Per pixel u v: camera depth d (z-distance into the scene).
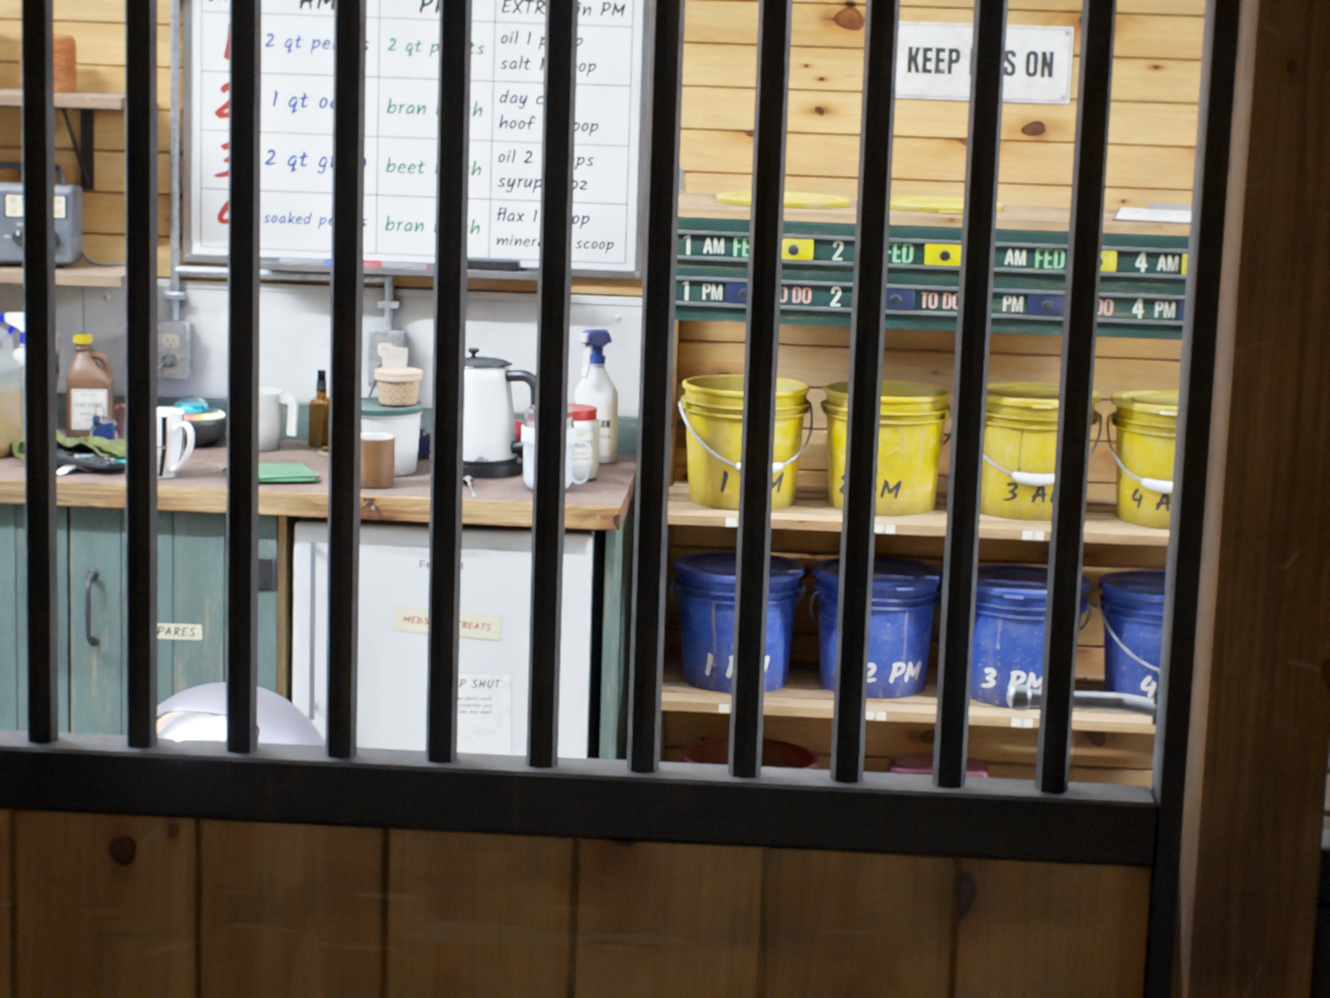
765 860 2.110
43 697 2.119
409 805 2.102
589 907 2.114
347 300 2.048
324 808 2.106
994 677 5.386
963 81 5.495
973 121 1.998
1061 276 5.159
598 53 5.523
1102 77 1.985
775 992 2.117
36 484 2.088
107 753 2.111
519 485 5.258
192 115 5.597
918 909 2.097
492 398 5.319
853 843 2.085
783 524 5.279
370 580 5.148
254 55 2.022
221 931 2.137
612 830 2.095
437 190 2.036
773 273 2.026
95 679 5.216
